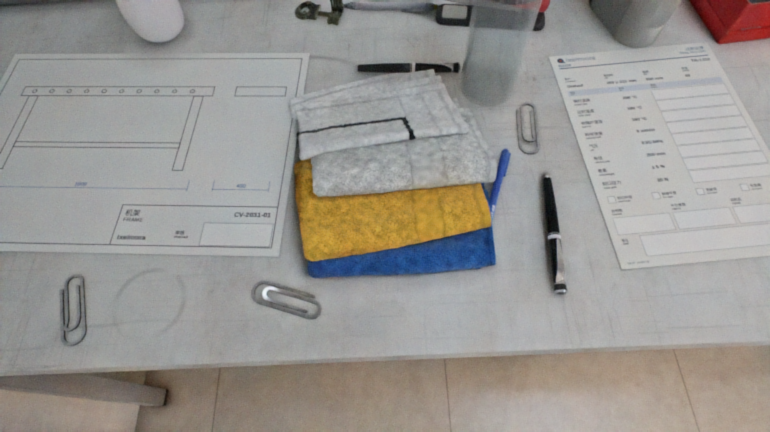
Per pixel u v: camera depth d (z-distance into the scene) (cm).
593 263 45.3
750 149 50.4
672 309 42.9
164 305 45.1
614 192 48.7
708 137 51.4
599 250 45.9
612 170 49.9
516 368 114.7
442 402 111.8
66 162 53.4
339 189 44.3
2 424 75.0
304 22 62.7
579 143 51.7
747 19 54.4
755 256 44.8
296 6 64.3
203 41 61.8
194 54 60.6
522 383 113.1
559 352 43.1
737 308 42.7
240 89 57.5
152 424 112.2
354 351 42.3
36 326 44.6
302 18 62.8
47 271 47.3
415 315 43.6
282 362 43.0
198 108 56.3
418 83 55.8
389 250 44.5
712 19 58.1
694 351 114.9
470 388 113.0
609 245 46.1
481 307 43.7
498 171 49.6
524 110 54.3
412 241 43.5
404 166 45.0
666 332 42.0
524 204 48.6
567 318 42.9
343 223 44.6
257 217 49.0
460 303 44.0
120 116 56.2
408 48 59.7
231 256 47.2
